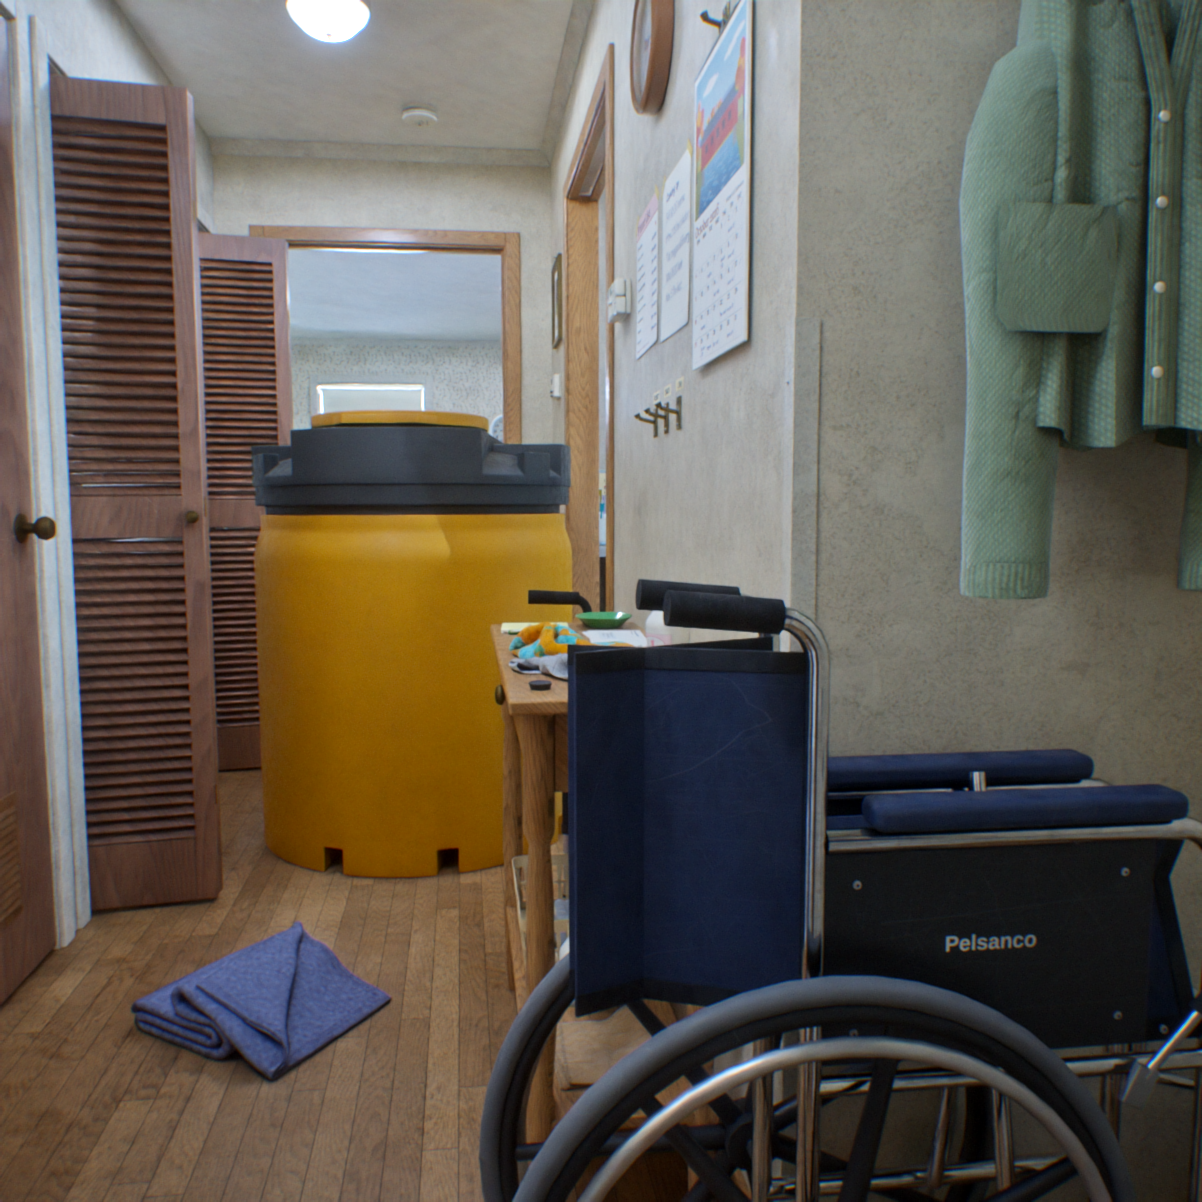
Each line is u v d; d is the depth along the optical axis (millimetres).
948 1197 1126
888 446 1108
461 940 2251
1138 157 981
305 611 2619
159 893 2433
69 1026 1884
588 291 3292
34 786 2106
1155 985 955
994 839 876
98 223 2258
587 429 3336
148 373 2337
